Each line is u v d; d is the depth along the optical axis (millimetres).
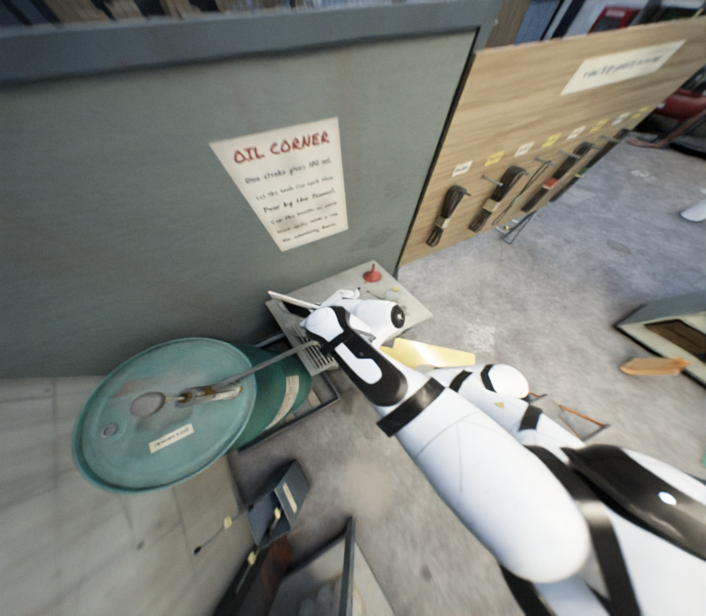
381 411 245
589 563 156
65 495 680
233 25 301
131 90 316
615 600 140
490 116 657
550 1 3420
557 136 936
